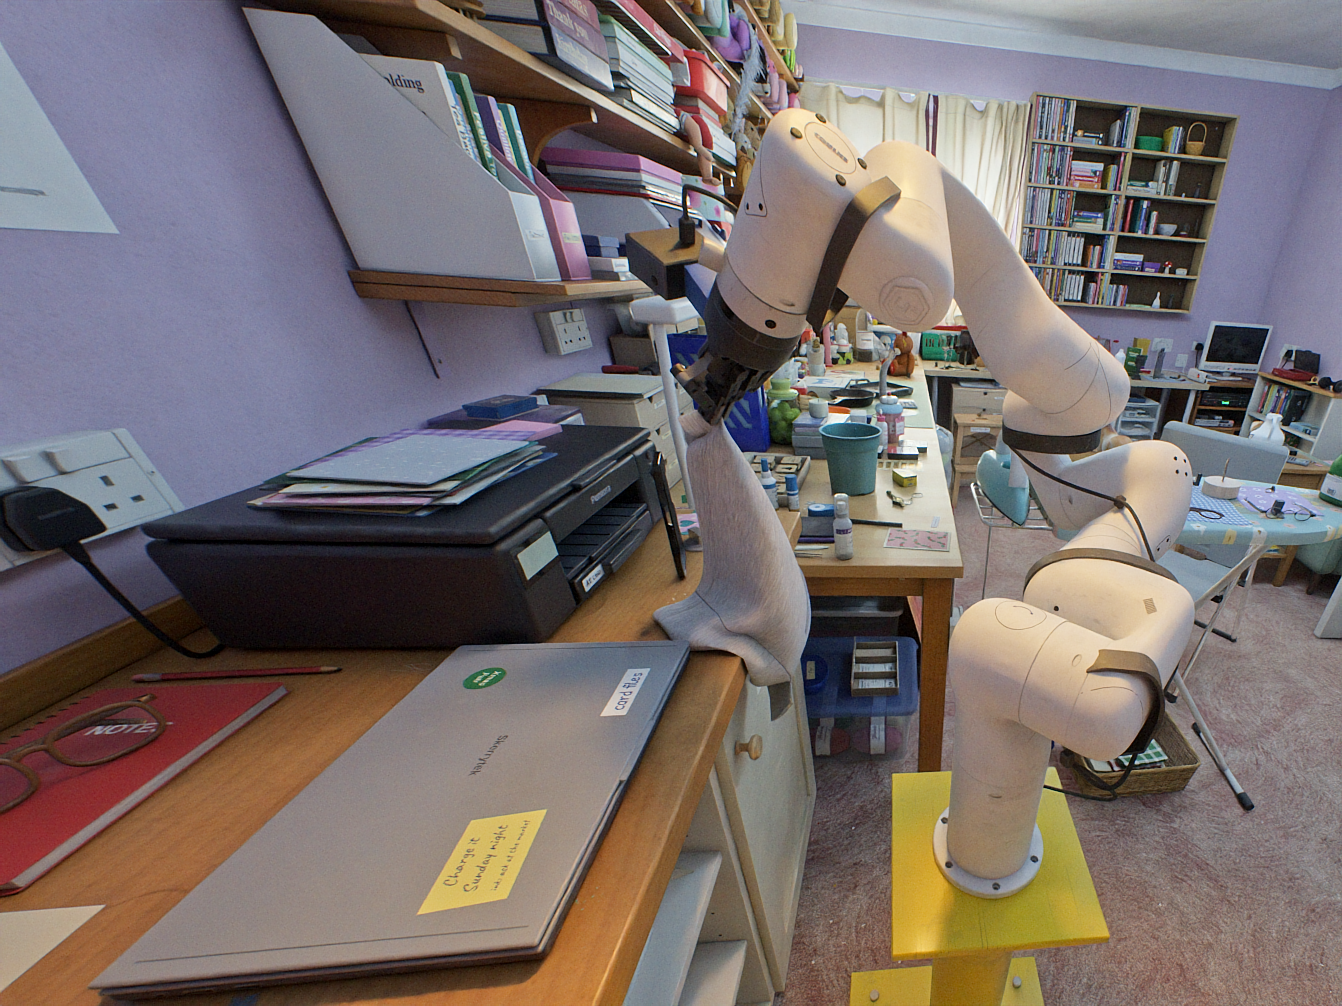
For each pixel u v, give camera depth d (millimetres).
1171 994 1152
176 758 451
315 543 531
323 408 753
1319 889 1378
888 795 1537
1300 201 3624
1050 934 534
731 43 1748
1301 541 1096
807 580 1179
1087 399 547
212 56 631
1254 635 2378
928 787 675
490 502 593
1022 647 420
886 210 371
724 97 1663
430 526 536
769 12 2226
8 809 400
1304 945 1257
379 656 591
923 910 546
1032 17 2921
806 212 349
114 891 371
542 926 348
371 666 577
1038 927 539
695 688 581
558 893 366
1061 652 410
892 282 386
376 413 829
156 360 584
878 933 1219
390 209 757
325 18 709
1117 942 1236
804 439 1649
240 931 334
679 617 662
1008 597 2520
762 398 1700
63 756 422
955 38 3084
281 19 655
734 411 1635
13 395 490
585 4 939
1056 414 567
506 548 557
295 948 328
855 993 1104
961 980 679
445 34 728
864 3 2907
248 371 666
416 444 648
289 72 679
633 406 1212
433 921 346
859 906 1267
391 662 584
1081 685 394
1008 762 476
